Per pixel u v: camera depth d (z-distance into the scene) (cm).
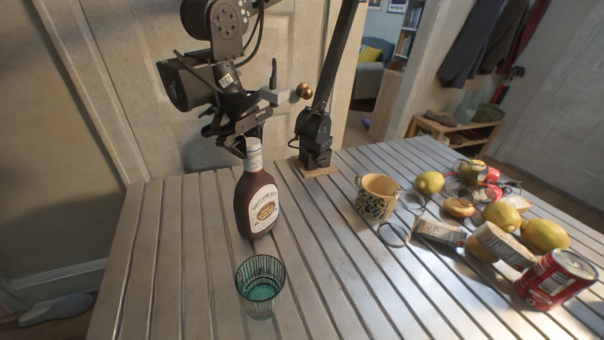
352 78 102.4
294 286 46.7
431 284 48.7
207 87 35.3
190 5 32.6
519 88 223.4
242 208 48.2
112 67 71.7
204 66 33.6
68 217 94.1
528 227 56.1
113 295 43.5
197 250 52.2
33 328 105.0
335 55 62.6
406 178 79.4
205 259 50.6
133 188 67.5
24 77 66.2
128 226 56.5
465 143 222.5
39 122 73.2
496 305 45.9
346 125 303.4
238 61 83.2
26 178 80.9
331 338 39.8
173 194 66.4
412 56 192.5
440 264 52.7
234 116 40.4
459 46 181.3
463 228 62.0
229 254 53.2
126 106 78.9
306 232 58.0
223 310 42.4
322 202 67.1
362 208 62.5
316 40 87.9
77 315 109.2
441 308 44.8
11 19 59.2
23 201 84.9
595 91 180.1
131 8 65.9
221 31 32.9
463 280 49.9
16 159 76.7
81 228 98.9
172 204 63.2
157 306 42.4
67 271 107.5
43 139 76.1
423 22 178.1
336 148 122.9
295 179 75.2
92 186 90.3
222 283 46.4
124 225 56.6
